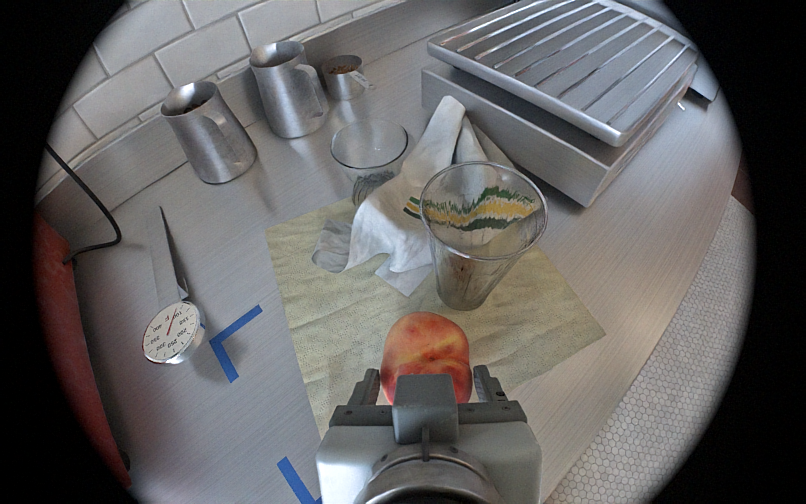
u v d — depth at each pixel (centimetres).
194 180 51.1
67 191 41.9
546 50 44.7
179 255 42.8
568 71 41.2
